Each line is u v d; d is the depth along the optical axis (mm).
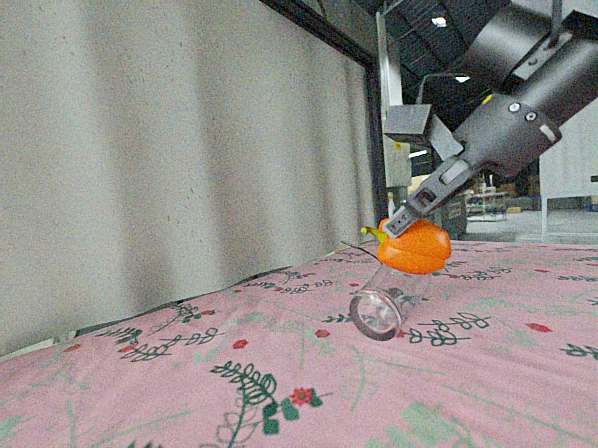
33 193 356
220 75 558
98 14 396
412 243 260
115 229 407
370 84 954
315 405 192
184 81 489
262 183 639
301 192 708
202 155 508
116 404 215
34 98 358
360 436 163
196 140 501
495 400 180
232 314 388
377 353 250
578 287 358
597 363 206
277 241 667
